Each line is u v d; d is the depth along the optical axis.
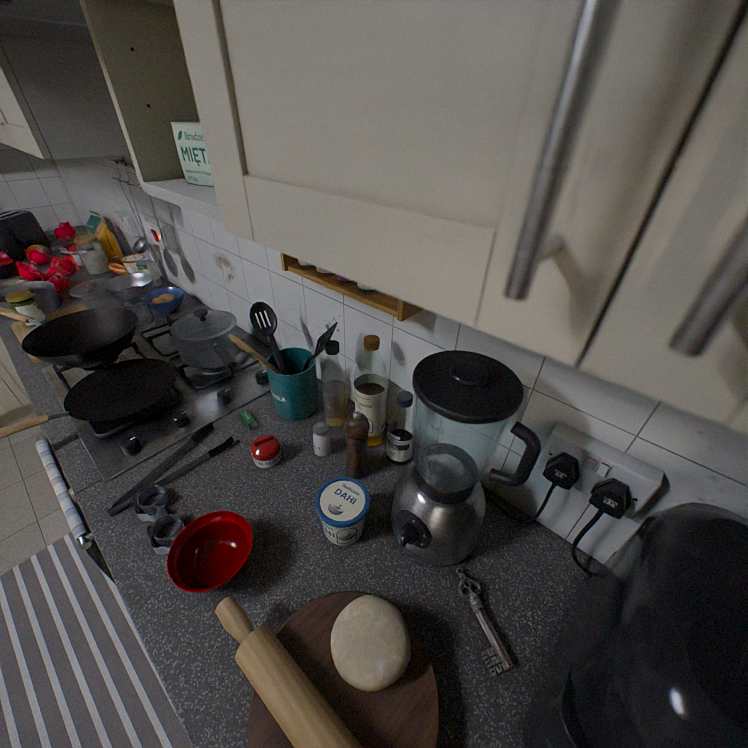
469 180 0.204
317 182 0.288
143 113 0.538
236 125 0.322
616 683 0.305
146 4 0.491
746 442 0.419
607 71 0.143
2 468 1.881
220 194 0.388
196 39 0.304
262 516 0.707
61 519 1.656
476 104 0.185
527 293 0.166
